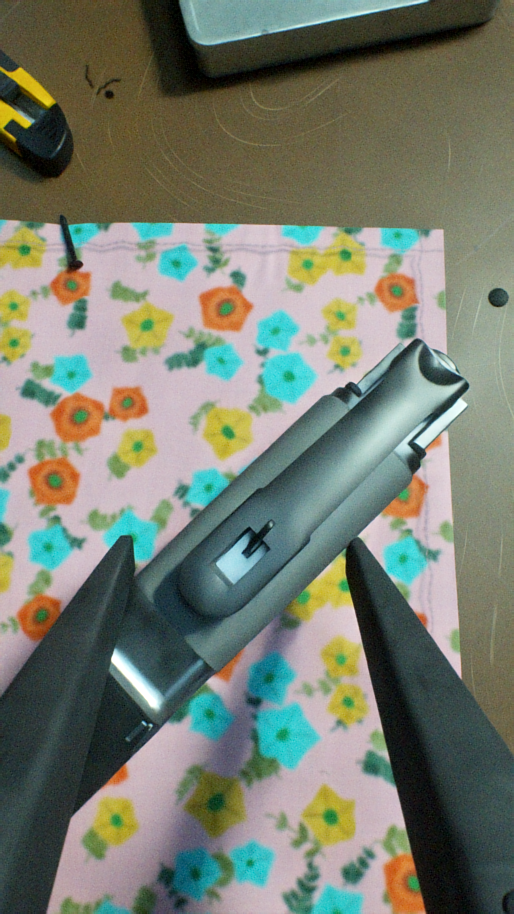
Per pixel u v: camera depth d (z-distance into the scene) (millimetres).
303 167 261
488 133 263
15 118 255
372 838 211
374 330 246
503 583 227
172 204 259
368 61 271
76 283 252
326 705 219
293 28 249
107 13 278
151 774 216
